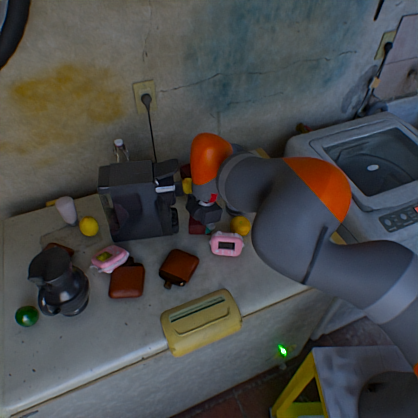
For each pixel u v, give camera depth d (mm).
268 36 1206
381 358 868
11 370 814
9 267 1017
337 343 1734
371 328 1787
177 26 1054
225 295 942
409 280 500
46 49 953
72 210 1071
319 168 580
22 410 798
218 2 1052
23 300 941
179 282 948
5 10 781
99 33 979
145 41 1047
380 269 515
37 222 1142
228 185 738
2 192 1217
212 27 1101
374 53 1470
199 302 928
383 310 517
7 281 983
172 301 936
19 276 995
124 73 1091
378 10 1313
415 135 1365
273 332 1197
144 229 1048
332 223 567
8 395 778
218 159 888
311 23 1239
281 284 974
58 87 1039
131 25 998
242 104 1376
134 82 1126
